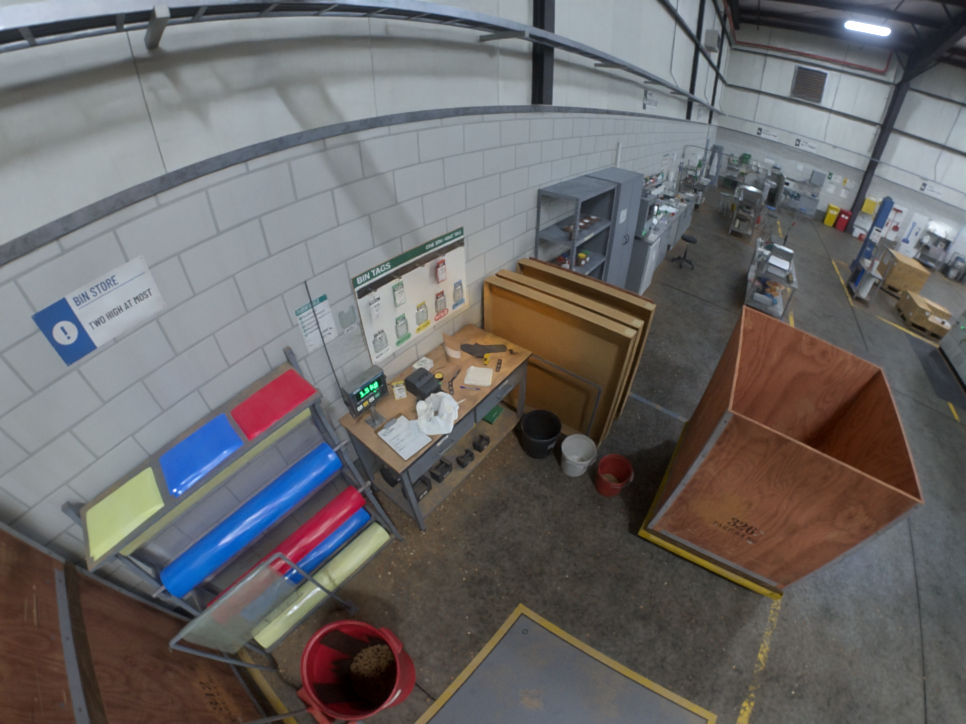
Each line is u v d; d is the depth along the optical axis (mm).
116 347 1050
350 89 1428
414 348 2708
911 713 1032
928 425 2937
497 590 2269
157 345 1208
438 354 2810
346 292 2009
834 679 1372
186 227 1142
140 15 555
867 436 1599
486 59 1962
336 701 1325
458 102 1987
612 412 3127
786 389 2267
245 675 1626
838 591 1832
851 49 6891
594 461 2858
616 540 2518
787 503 1477
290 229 1559
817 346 1959
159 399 1282
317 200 1606
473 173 2406
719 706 1455
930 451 2635
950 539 1832
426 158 2026
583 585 2263
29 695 418
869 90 7222
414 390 2430
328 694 1336
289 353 1735
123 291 1009
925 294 6284
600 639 1943
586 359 2822
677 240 6739
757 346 2290
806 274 6399
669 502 2048
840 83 7783
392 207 2006
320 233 1708
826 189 10196
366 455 2726
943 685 1066
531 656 1890
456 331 3050
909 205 8086
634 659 1804
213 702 1130
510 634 2016
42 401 829
